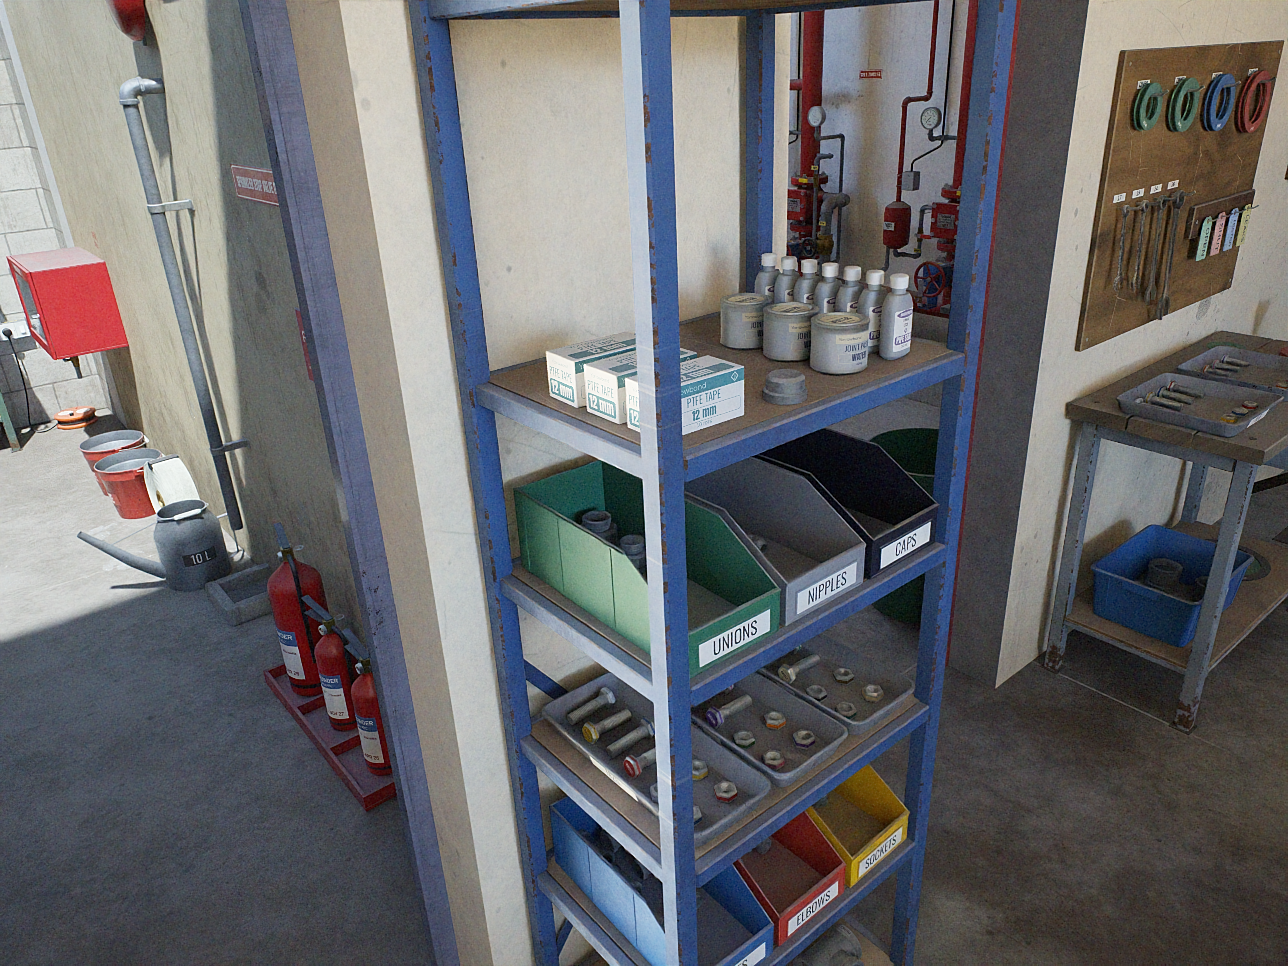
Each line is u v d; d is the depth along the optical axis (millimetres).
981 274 1247
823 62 5474
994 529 2603
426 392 1265
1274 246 3175
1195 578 2838
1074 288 2353
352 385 1364
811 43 5181
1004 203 2298
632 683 1161
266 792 2499
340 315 1321
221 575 3558
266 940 2070
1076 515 2616
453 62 1155
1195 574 2836
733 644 1158
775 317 1257
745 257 1578
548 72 1242
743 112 1480
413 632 1494
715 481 1497
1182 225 2609
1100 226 2305
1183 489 3307
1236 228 2865
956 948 1976
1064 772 2437
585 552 1231
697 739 1438
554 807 1600
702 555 1295
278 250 2401
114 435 4441
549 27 1223
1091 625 2695
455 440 1317
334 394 1350
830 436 1505
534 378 1262
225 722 2779
